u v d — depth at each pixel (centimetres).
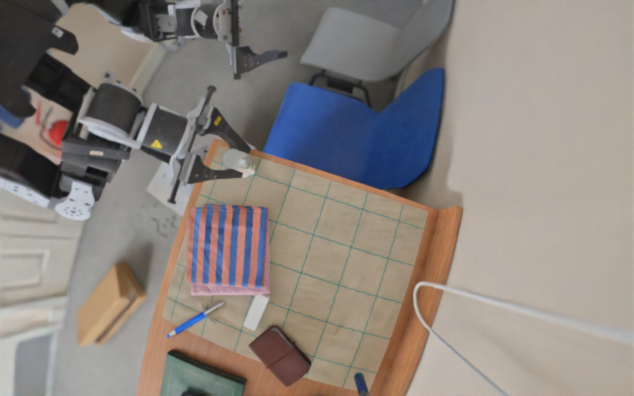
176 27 31.0
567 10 17.8
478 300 24.4
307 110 92.9
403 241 39.4
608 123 13.0
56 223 106.9
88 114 20.7
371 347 36.5
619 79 12.0
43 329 101.3
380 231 39.7
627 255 10.0
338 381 35.5
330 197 40.7
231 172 34.7
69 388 109.0
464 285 28.2
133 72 131.2
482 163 32.6
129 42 118.1
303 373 33.7
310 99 93.5
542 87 21.8
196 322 36.3
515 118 26.4
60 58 82.0
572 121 17.0
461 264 30.6
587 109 15.3
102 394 109.8
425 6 81.3
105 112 21.2
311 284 38.3
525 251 19.8
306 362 35.4
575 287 13.2
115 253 126.1
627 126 11.3
